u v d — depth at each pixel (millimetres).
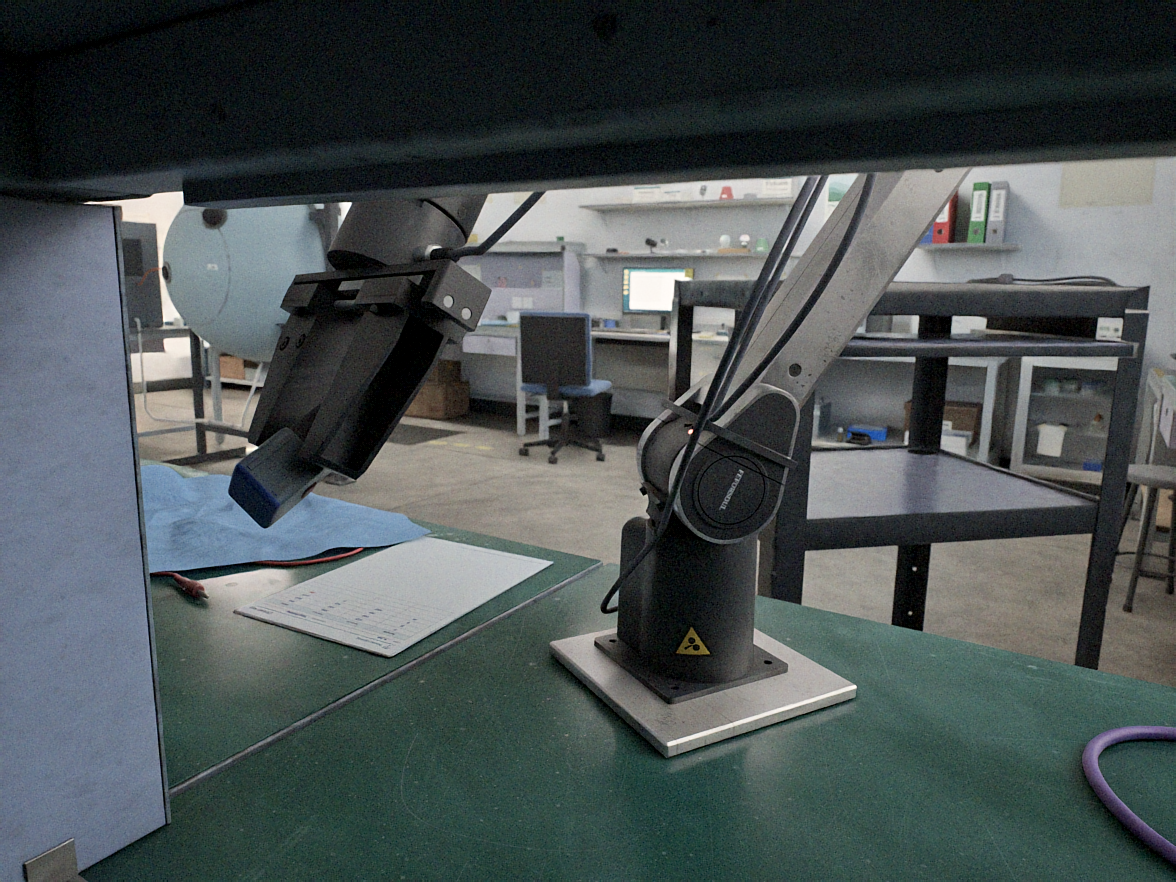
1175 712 471
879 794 390
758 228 5240
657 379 5701
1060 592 2868
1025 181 4413
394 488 4159
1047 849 353
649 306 5556
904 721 457
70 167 256
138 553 334
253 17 202
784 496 1275
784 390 457
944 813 376
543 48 159
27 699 303
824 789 393
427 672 505
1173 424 2522
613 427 6025
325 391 404
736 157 162
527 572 679
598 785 394
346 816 367
